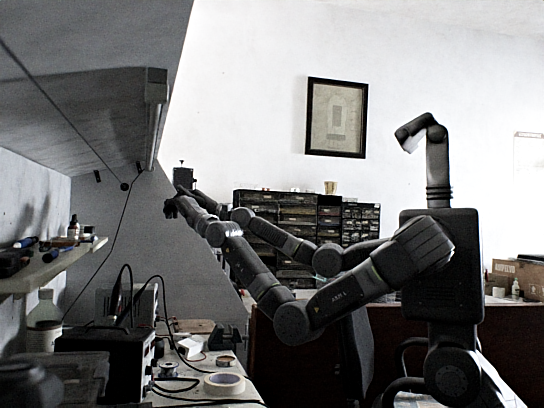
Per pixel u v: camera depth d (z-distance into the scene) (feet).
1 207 3.113
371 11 10.647
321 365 6.825
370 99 10.595
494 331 7.526
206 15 9.636
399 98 10.793
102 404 3.434
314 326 3.297
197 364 4.511
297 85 10.134
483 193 11.353
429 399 6.365
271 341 6.656
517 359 7.617
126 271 6.091
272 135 9.961
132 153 5.108
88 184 5.989
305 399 6.756
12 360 0.969
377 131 10.625
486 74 11.448
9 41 1.519
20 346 3.800
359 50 10.547
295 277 9.523
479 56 11.404
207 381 3.836
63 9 1.388
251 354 6.686
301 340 3.309
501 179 11.502
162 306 6.203
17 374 0.887
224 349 4.991
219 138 9.655
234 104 9.754
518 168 11.633
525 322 7.669
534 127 11.802
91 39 1.665
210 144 9.603
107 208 6.044
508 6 10.151
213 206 4.861
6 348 3.398
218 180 9.632
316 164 10.214
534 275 9.657
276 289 3.540
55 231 5.060
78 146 3.829
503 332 7.565
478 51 11.399
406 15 10.802
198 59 9.573
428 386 3.310
